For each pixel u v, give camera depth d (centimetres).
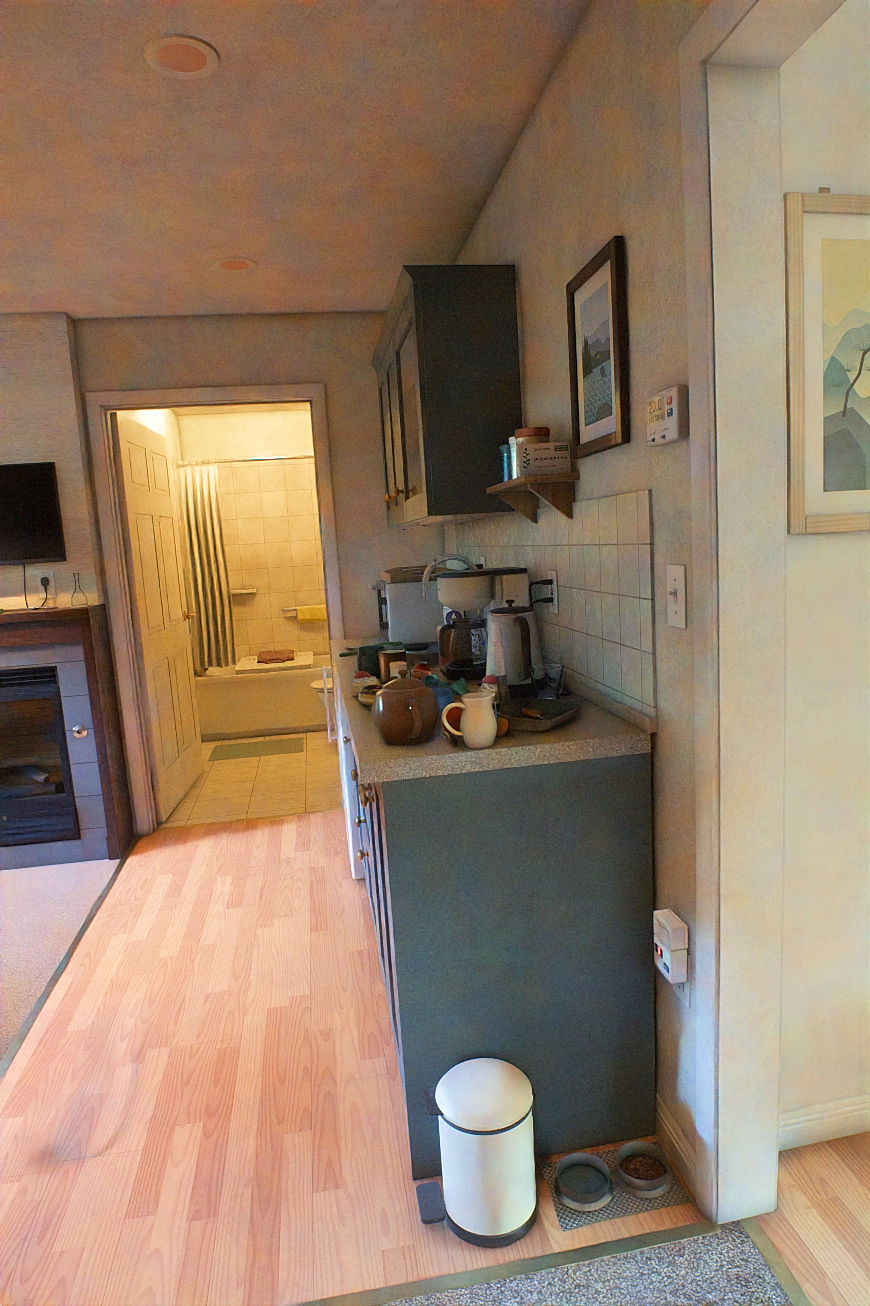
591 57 159.1
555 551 210.7
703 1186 148.7
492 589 226.8
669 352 138.4
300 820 389.6
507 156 222.4
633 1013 165.8
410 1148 161.6
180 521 543.4
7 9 146.6
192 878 326.4
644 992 165.5
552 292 197.0
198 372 357.2
